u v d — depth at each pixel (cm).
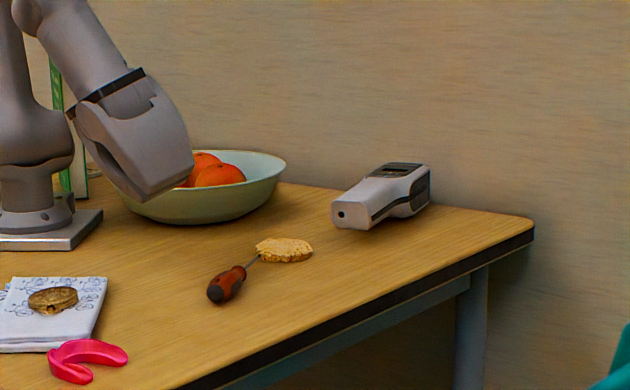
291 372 123.5
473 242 137.3
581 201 142.4
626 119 135.4
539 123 143.3
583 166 140.9
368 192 138.1
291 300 122.2
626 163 137.0
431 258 132.6
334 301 121.0
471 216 148.0
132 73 124.8
